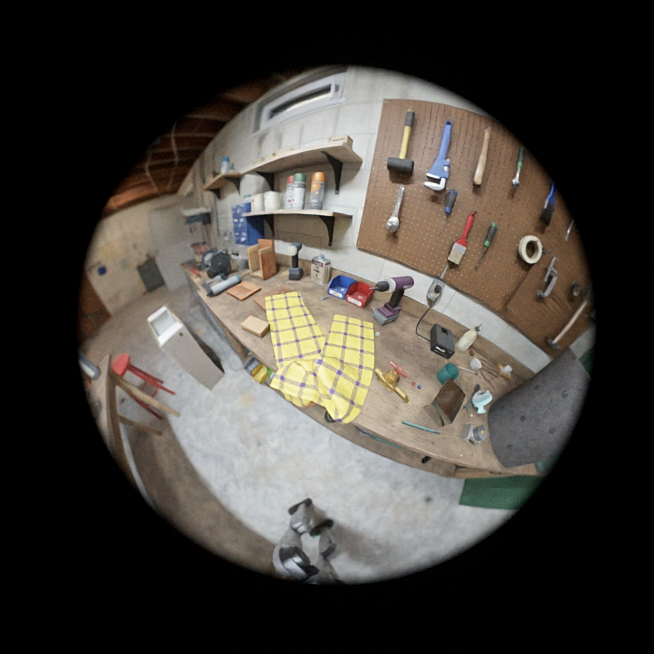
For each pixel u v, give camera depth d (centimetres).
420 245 51.4
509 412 22.4
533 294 27.5
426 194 37.0
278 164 44.5
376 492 60.8
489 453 20.7
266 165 43.5
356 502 55.0
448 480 59.0
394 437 29.6
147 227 92.4
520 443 12.9
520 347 41.8
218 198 90.5
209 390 98.1
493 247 32.8
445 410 29.8
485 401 30.7
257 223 83.6
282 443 83.8
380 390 40.2
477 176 19.3
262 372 108.4
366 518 44.5
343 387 37.9
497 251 32.6
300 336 51.8
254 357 109.9
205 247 93.2
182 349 66.4
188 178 93.3
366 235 61.2
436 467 61.2
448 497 46.5
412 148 26.3
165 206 103.3
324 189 51.7
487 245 31.9
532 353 36.8
